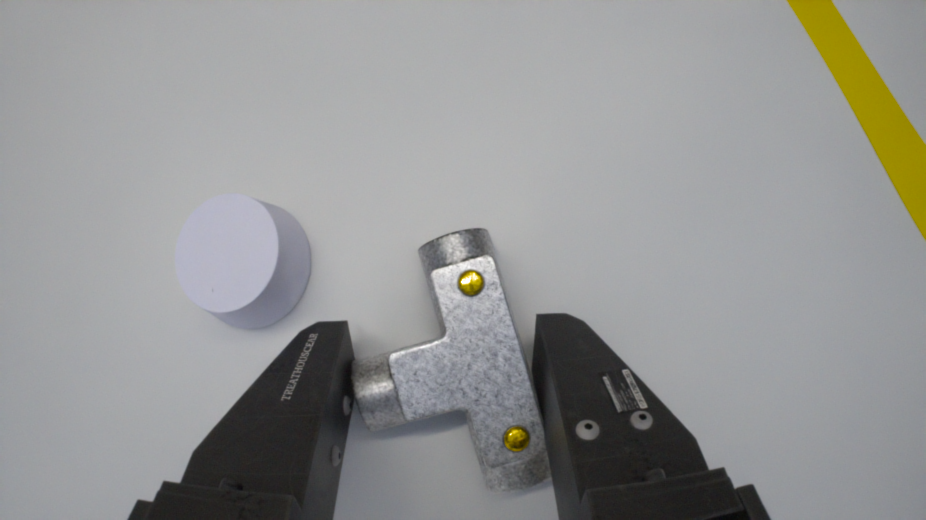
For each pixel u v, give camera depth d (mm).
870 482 155
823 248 176
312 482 104
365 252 180
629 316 173
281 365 137
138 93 198
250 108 193
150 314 177
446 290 150
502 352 146
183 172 188
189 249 156
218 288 153
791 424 161
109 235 184
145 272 180
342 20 201
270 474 102
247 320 163
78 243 184
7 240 186
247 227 156
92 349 174
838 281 172
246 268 154
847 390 163
